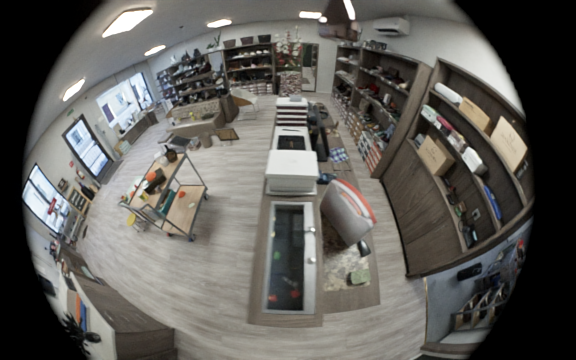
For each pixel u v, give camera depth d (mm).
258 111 3652
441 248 775
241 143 2794
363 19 1537
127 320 496
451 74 522
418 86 889
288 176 579
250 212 1876
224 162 2479
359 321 997
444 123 731
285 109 930
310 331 1005
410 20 584
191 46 3164
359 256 670
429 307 824
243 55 3428
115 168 2767
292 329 1033
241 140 2859
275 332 1018
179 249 1554
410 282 1129
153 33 1120
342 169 1055
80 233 1412
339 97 3512
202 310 1126
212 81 2683
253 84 4233
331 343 889
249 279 1375
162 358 478
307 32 2978
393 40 1183
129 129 3215
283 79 1152
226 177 2261
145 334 525
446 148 928
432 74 673
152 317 938
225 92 2940
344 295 560
